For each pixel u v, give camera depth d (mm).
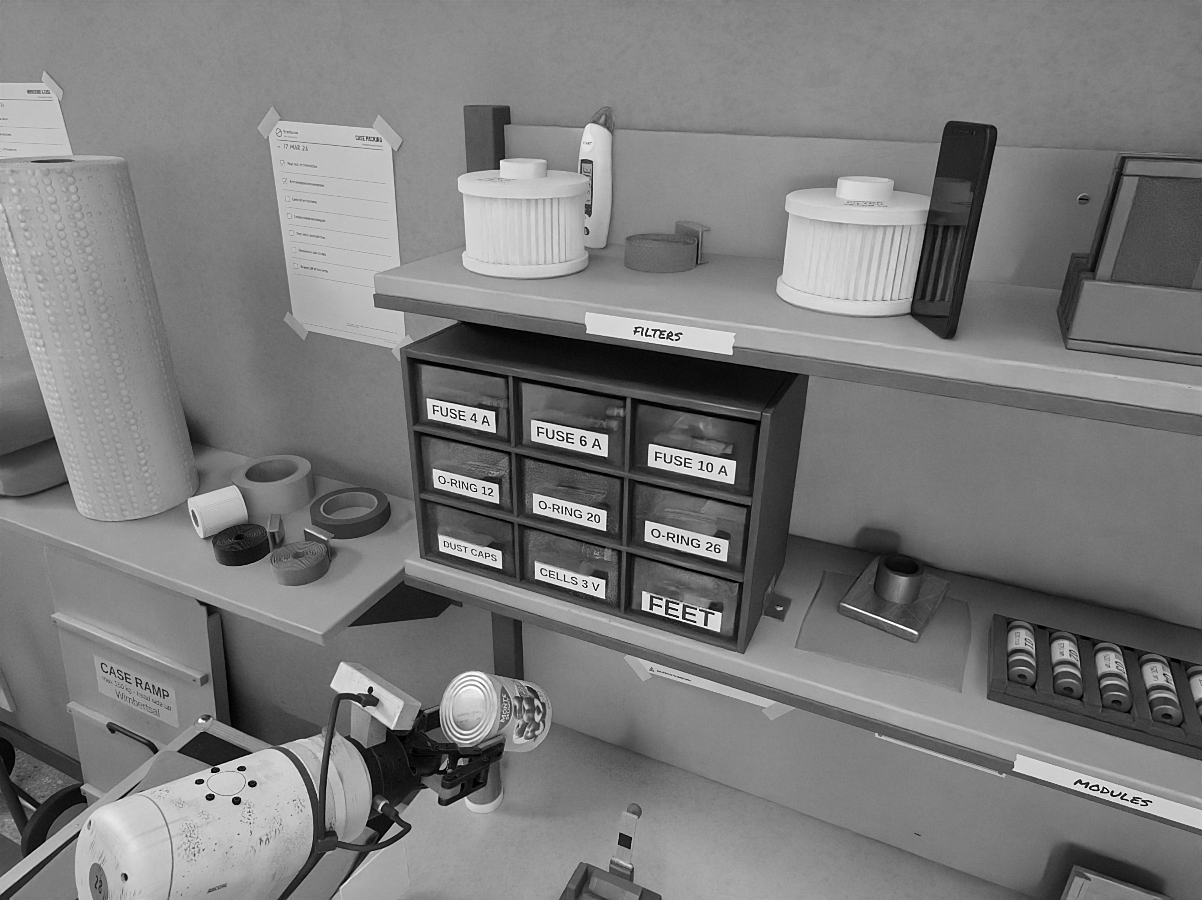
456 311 717
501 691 819
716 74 817
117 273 1061
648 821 1087
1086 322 550
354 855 1279
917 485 854
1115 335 546
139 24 1116
